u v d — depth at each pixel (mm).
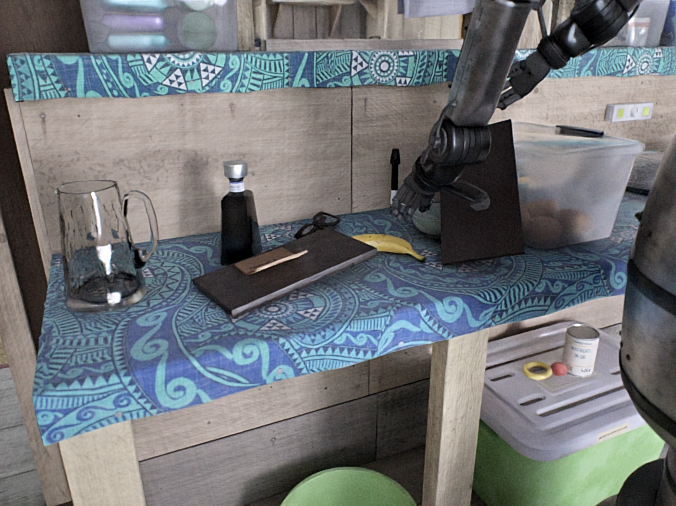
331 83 1078
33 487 1568
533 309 901
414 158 1275
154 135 1019
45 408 611
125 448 695
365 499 1374
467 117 733
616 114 1463
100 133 979
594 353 1362
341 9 4109
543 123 1404
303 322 757
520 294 876
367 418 1494
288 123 1119
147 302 819
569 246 1034
